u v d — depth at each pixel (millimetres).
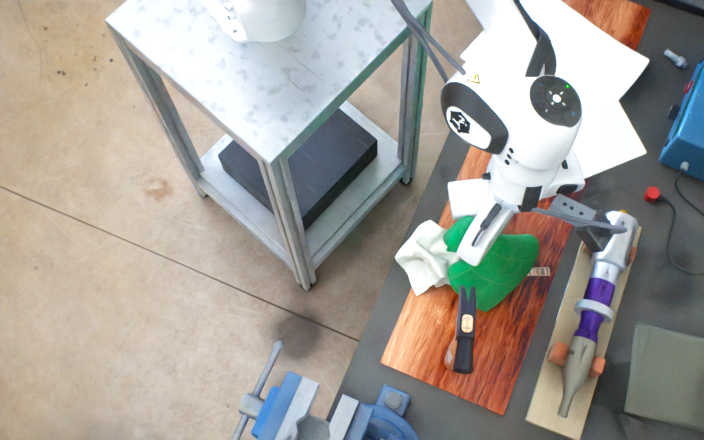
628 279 1462
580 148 1539
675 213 1493
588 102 1567
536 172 1100
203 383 2277
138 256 2399
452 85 1089
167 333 2324
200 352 2305
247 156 2219
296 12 1600
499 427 1384
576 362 1336
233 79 1593
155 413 2253
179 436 2232
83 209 2450
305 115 1565
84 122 2542
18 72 2603
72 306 2354
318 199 2176
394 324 1444
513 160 1098
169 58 1610
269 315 2335
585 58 1599
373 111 2536
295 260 2097
